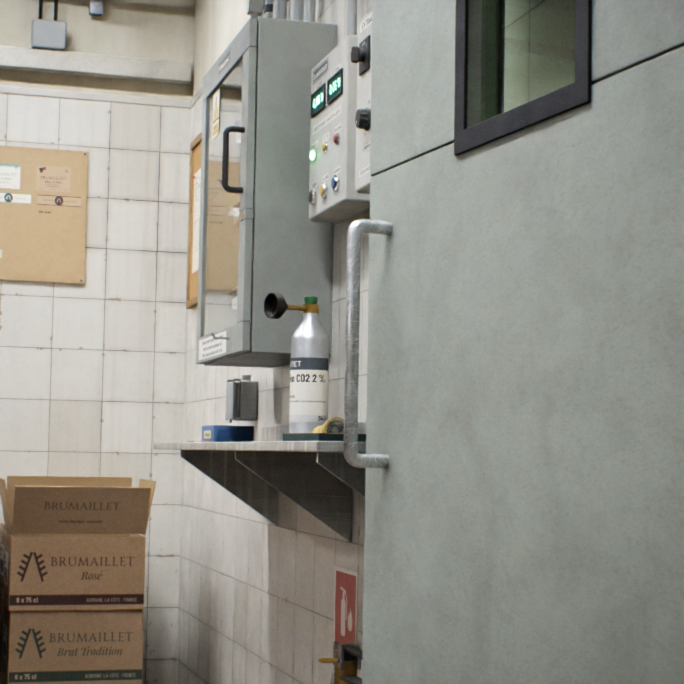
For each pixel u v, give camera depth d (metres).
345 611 2.752
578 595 1.455
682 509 1.302
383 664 1.882
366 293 2.703
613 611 1.396
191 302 4.354
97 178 4.490
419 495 1.805
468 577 1.675
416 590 1.801
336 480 2.732
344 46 2.648
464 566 1.686
